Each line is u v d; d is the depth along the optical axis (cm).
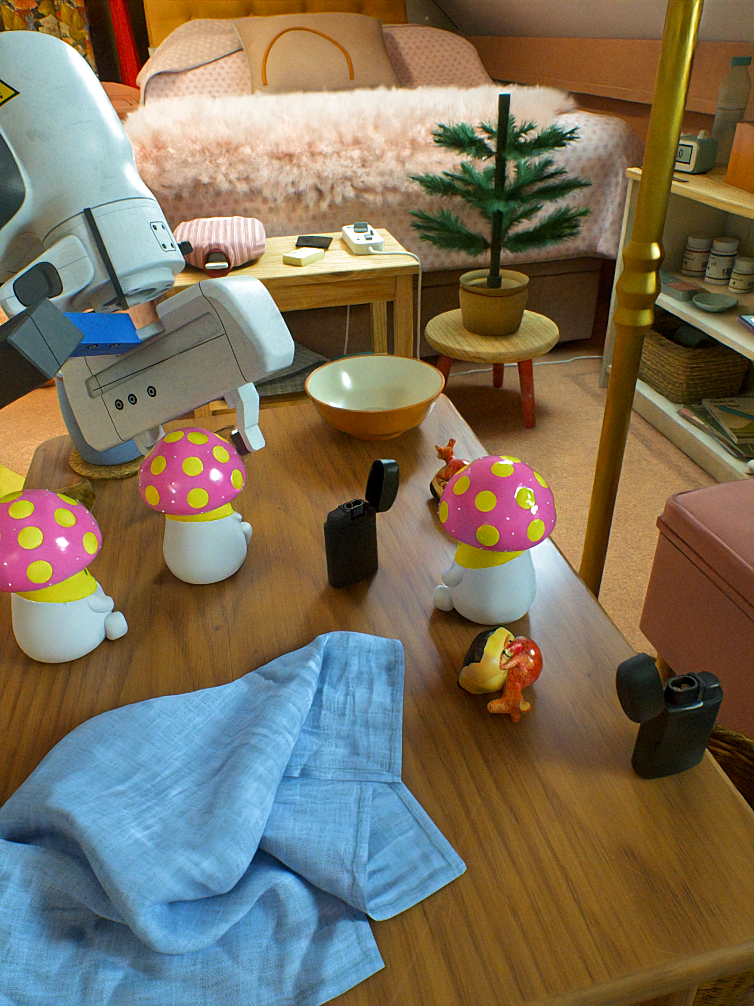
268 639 51.7
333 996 32.5
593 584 87.5
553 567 57.6
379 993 32.7
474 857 37.8
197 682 48.5
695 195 153.4
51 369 42.4
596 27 232.5
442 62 286.9
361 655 48.3
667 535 97.2
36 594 47.1
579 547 145.1
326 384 79.4
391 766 42.3
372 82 263.2
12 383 43.0
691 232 187.6
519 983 32.8
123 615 54.3
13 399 44.0
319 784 41.4
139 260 50.5
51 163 48.9
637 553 142.9
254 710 43.7
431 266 198.4
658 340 181.4
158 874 33.3
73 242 49.5
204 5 311.4
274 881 35.3
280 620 53.4
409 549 60.1
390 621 52.9
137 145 172.1
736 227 184.5
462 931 34.8
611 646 50.2
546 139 161.8
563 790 41.0
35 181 49.4
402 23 330.9
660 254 66.1
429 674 48.5
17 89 48.0
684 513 93.0
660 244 66.1
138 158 170.3
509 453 177.2
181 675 49.1
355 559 55.1
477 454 72.9
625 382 73.2
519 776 41.8
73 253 49.6
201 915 34.8
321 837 37.3
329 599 55.1
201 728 43.3
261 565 58.9
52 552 44.9
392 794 40.9
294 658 46.3
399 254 159.5
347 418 71.2
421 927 35.0
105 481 70.5
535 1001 32.2
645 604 105.7
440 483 64.5
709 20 179.5
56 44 49.3
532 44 284.4
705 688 38.5
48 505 45.8
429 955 33.9
